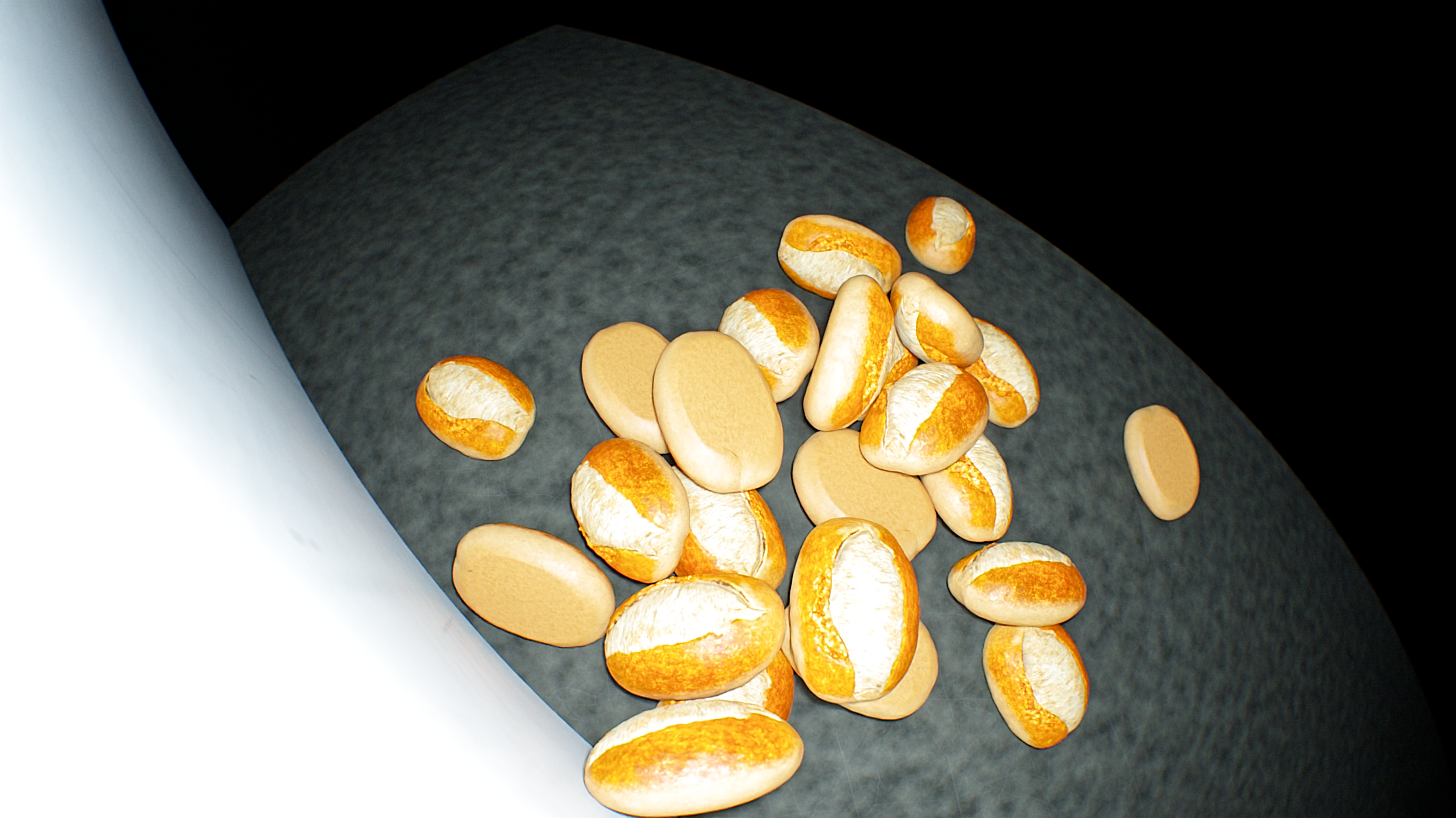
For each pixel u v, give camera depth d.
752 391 0.349
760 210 0.557
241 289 0.418
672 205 0.556
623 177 0.578
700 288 0.501
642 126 0.633
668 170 0.586
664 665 0.277
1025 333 0.498
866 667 0.263
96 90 0.131
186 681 0.061
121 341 0.107
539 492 0.404
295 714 0.091
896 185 0.596
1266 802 0.248
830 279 0.450
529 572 0.312
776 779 0.218
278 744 0.075
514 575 0.313
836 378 0.334
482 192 0.567
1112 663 0.345
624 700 0.337
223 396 0.195
